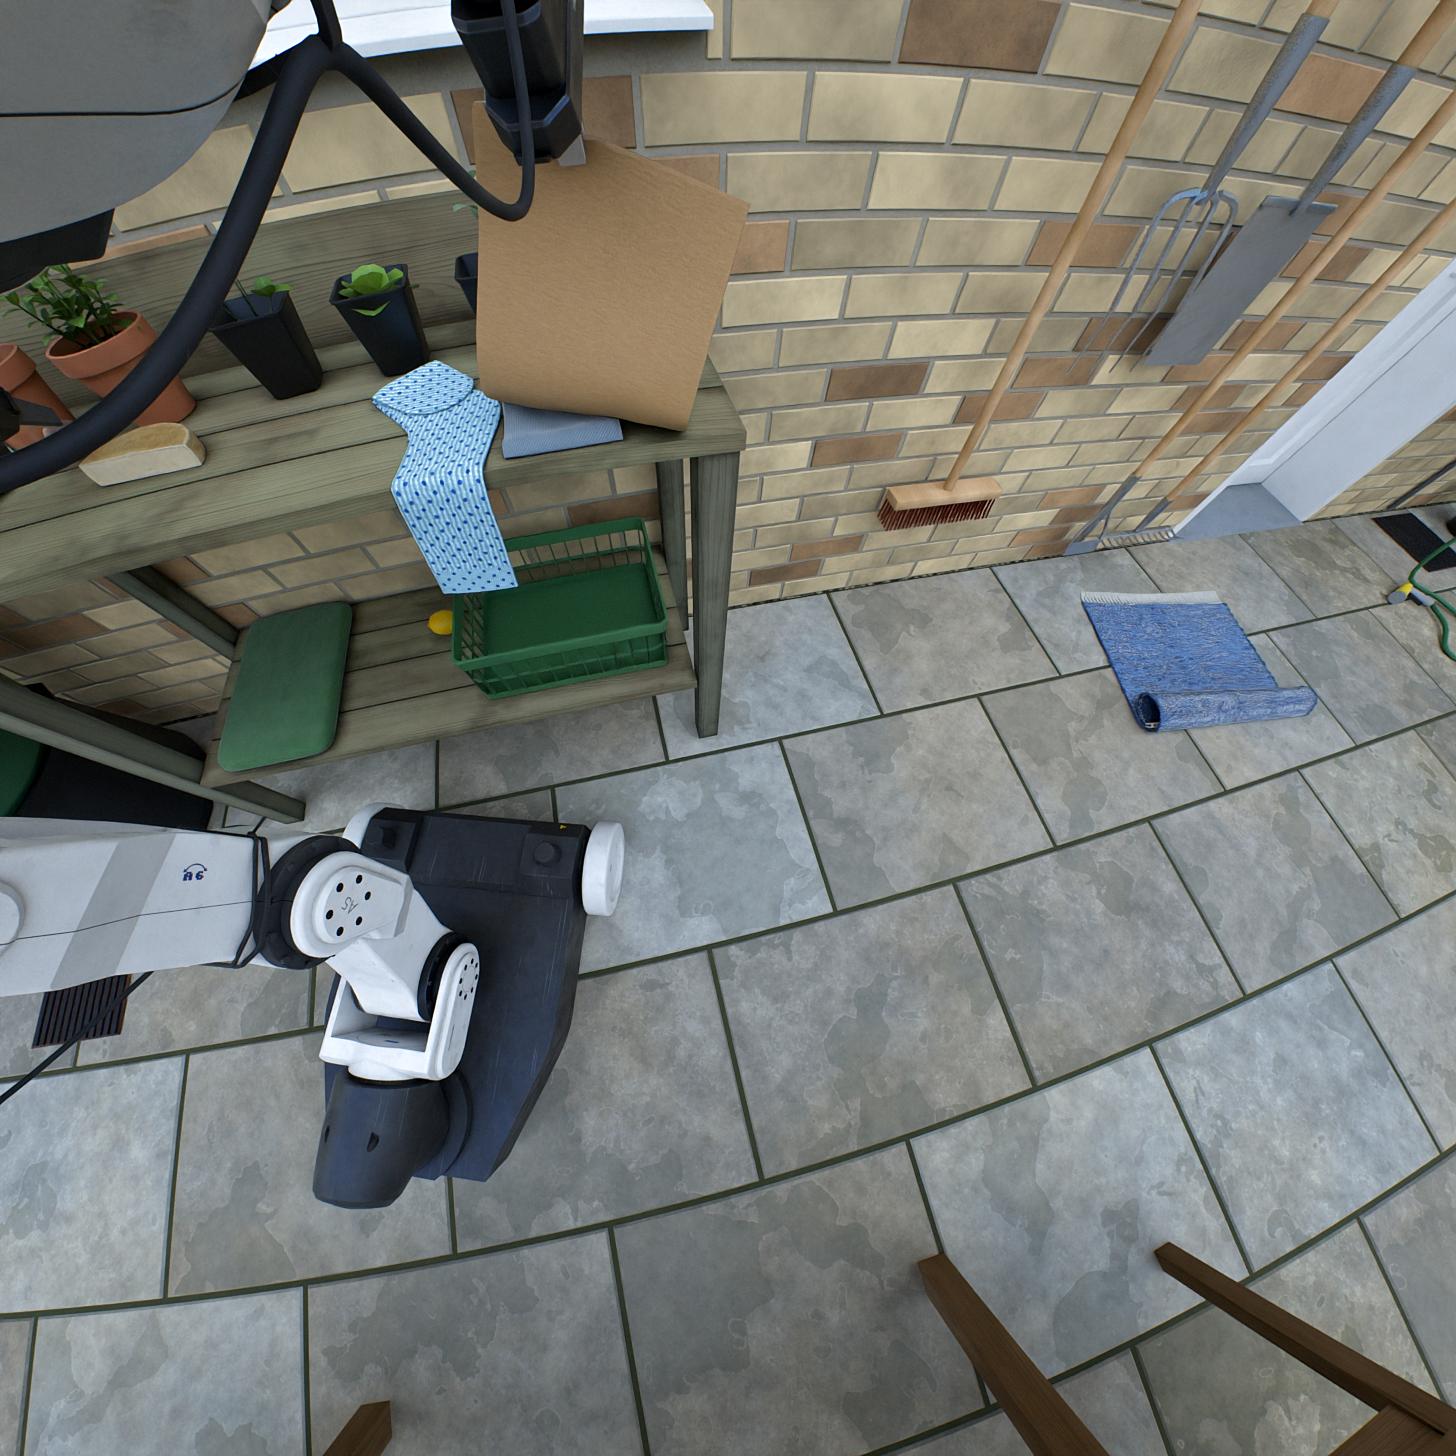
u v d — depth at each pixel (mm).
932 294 742
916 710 1273
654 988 972
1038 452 1111
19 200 66
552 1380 681
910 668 1329
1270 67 475
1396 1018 903
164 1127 824
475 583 582
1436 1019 896
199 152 421
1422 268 797
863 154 561
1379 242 743
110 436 78
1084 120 553
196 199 451
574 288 371
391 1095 606
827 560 1324
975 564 1493
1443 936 978
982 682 1310
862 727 1245
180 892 332
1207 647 1370
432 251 546
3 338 476
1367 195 618
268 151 77
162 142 74
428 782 1173
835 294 718
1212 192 591
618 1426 655
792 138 536
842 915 1040
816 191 591
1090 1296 723
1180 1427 628
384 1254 755
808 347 789
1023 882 1065
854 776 1184
